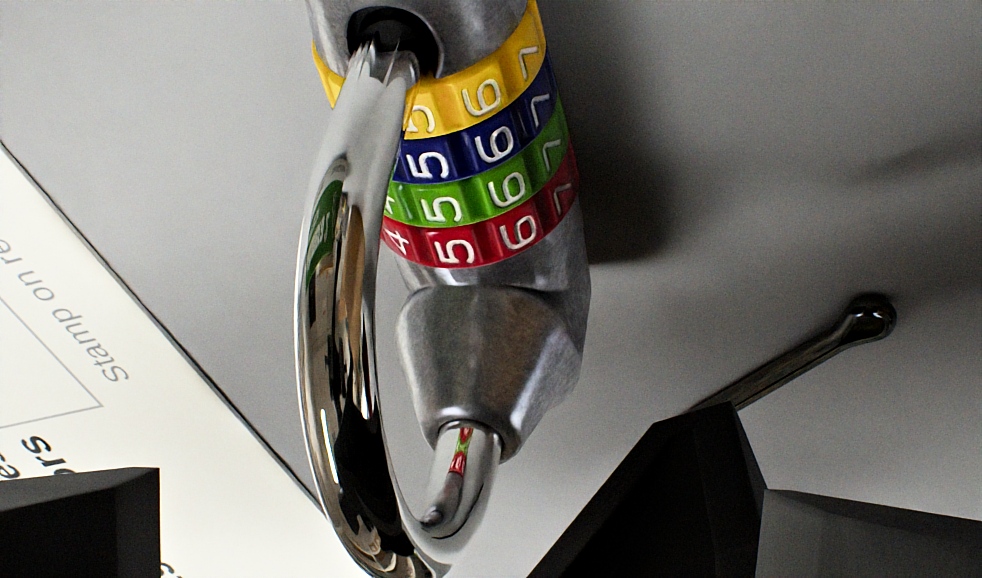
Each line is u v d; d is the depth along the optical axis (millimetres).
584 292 231
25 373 290
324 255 175
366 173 179
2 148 253
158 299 273
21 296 276
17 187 257
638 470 203
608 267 251
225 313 272
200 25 230
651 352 263
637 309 256
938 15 210
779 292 249
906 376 257
